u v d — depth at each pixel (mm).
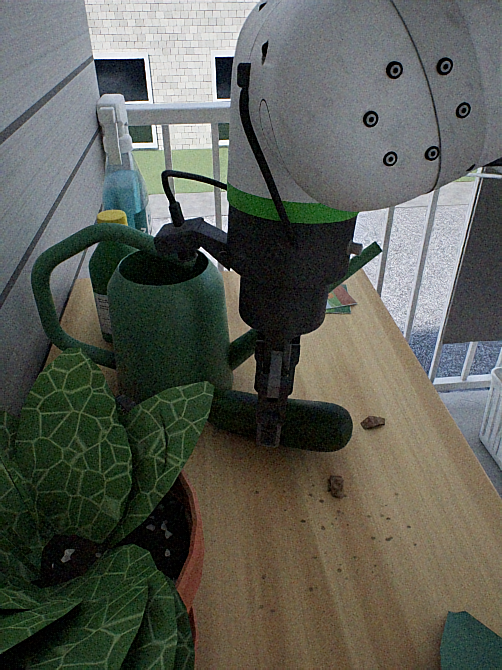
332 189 226
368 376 604
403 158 216
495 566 410
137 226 643
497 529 437
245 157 355
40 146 703
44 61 747
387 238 1365
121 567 264
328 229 370
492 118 213
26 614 222
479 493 467
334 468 492
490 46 197
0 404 518
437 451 508
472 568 408
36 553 283
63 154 820
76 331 685
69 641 209
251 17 327
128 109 1112
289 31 220
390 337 668
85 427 308
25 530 287
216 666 352
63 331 553
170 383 518
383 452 508
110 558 276
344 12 202
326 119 205
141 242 490
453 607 383
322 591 394
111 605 228
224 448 514
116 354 537
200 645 363
